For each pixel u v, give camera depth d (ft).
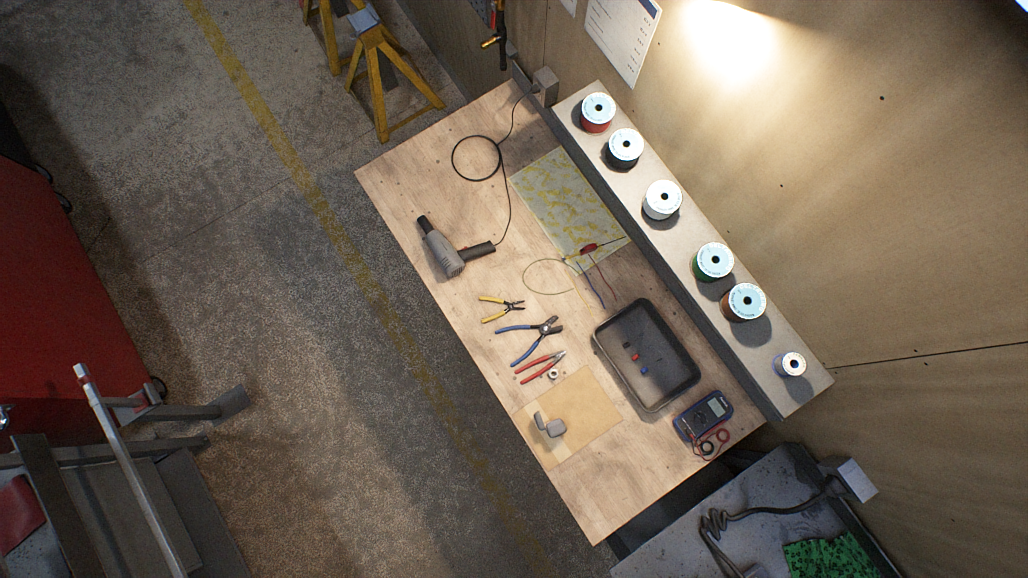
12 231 7.408
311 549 8.234
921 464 3.963
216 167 9.596
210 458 8.531
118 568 5.981
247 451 8.549
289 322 8.988
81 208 9.446
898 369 3.580
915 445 3.894
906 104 2.488
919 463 3.978
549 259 6.127
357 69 9.999
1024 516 3.354
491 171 6.363
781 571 5.415
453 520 8.306
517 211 6.254
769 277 4.302
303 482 8.442
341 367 8.821
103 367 7.421
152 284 9.145
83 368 6.075
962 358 3.055
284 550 8.234
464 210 6.261
